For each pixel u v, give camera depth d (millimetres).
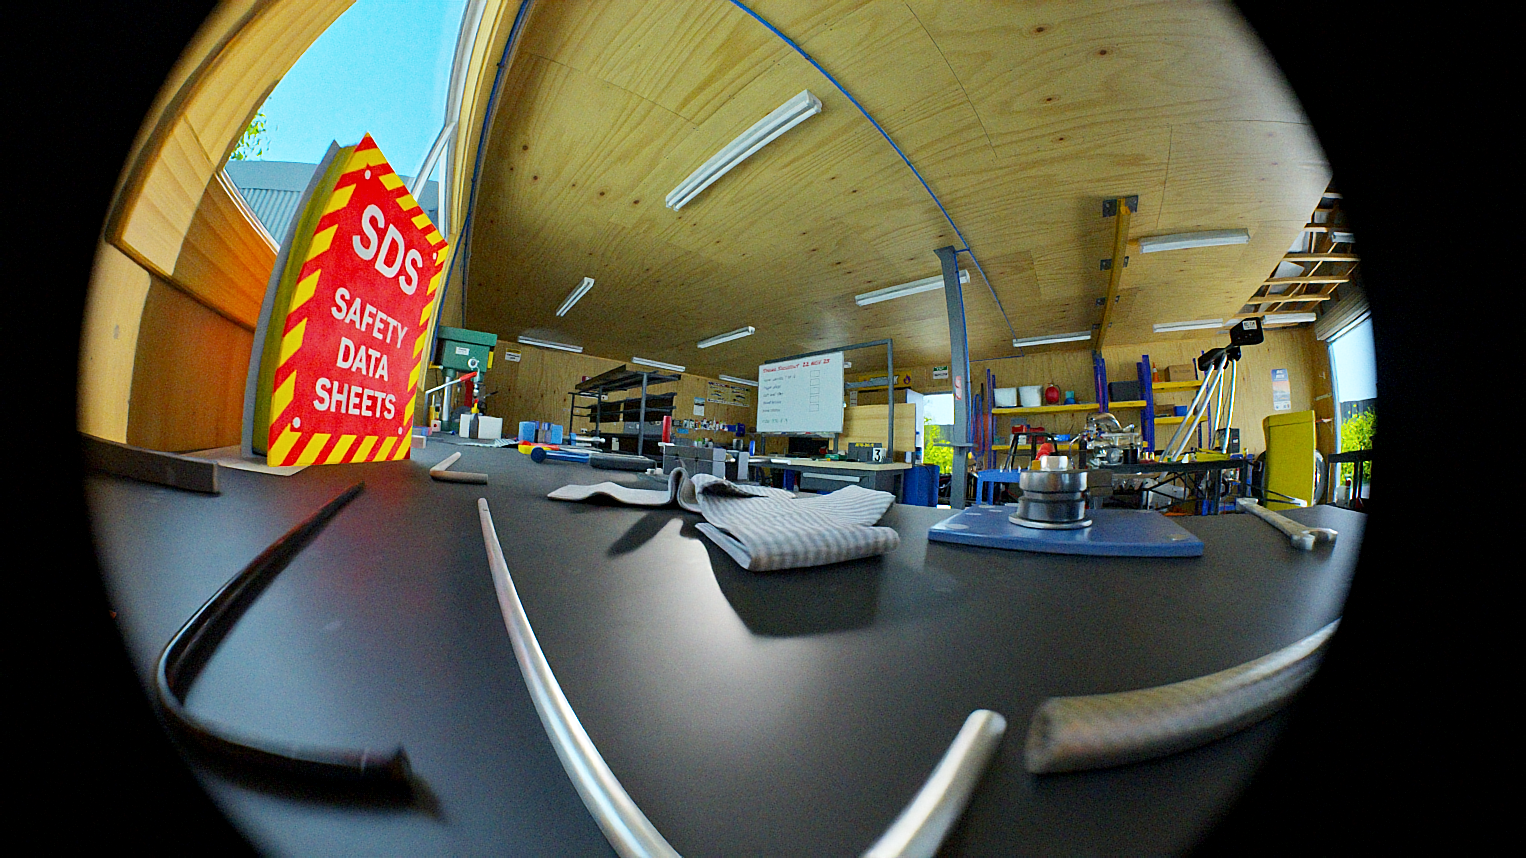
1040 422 4510
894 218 2235
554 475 440
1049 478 167
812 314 4344
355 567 76
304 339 168
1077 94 748
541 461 593
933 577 132
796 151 1735
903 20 792
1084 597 80
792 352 6201
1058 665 51
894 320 4240
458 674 51
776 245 2827
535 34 885
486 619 77
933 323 4154
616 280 3620
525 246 2811
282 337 141
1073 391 3960
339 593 58
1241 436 1547
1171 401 2696
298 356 163
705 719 54
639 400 3970
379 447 302
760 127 1530
